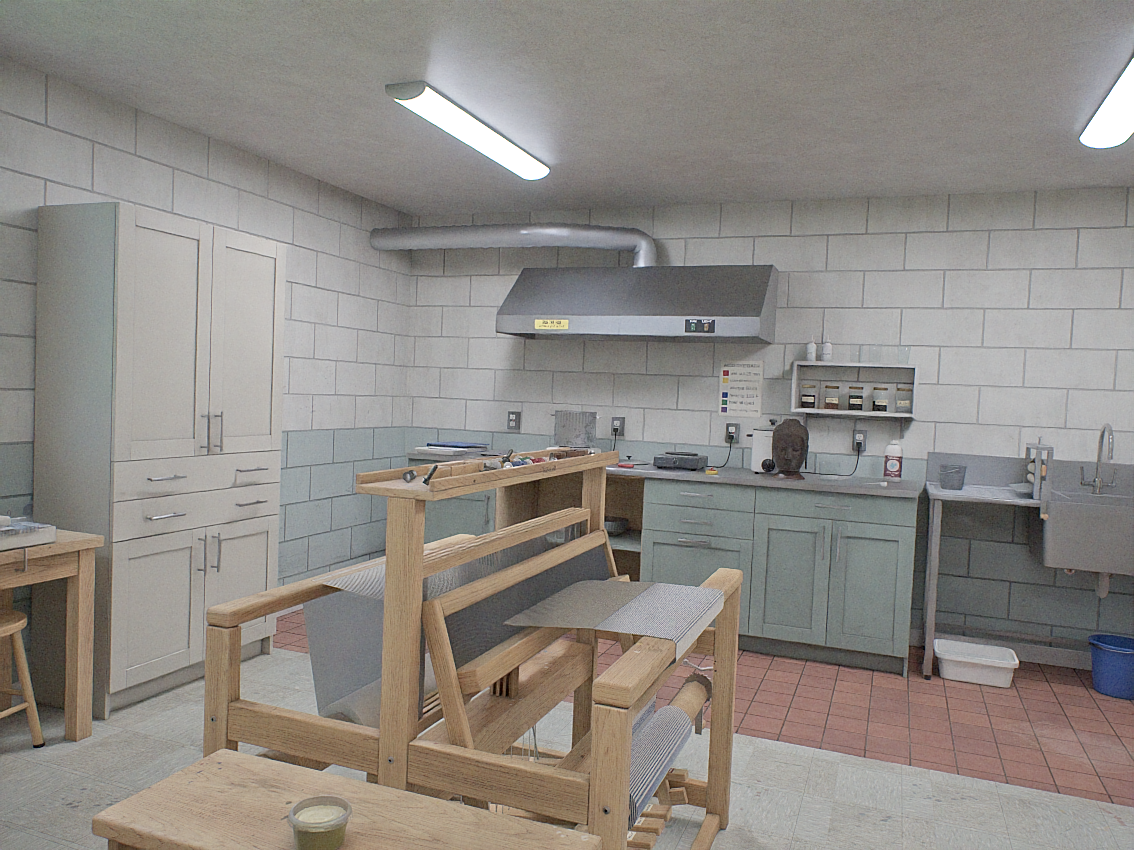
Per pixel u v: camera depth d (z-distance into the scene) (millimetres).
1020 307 4358
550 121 3541
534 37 2703
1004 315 4386
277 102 3447
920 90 3015
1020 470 4360
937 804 2763
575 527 2609
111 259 3079
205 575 3486
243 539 3749
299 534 4754
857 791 2831
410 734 1659
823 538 4097
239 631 1834
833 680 3950
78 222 3134
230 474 3643
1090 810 2766
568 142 3829
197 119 3723
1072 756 3195
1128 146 3544
